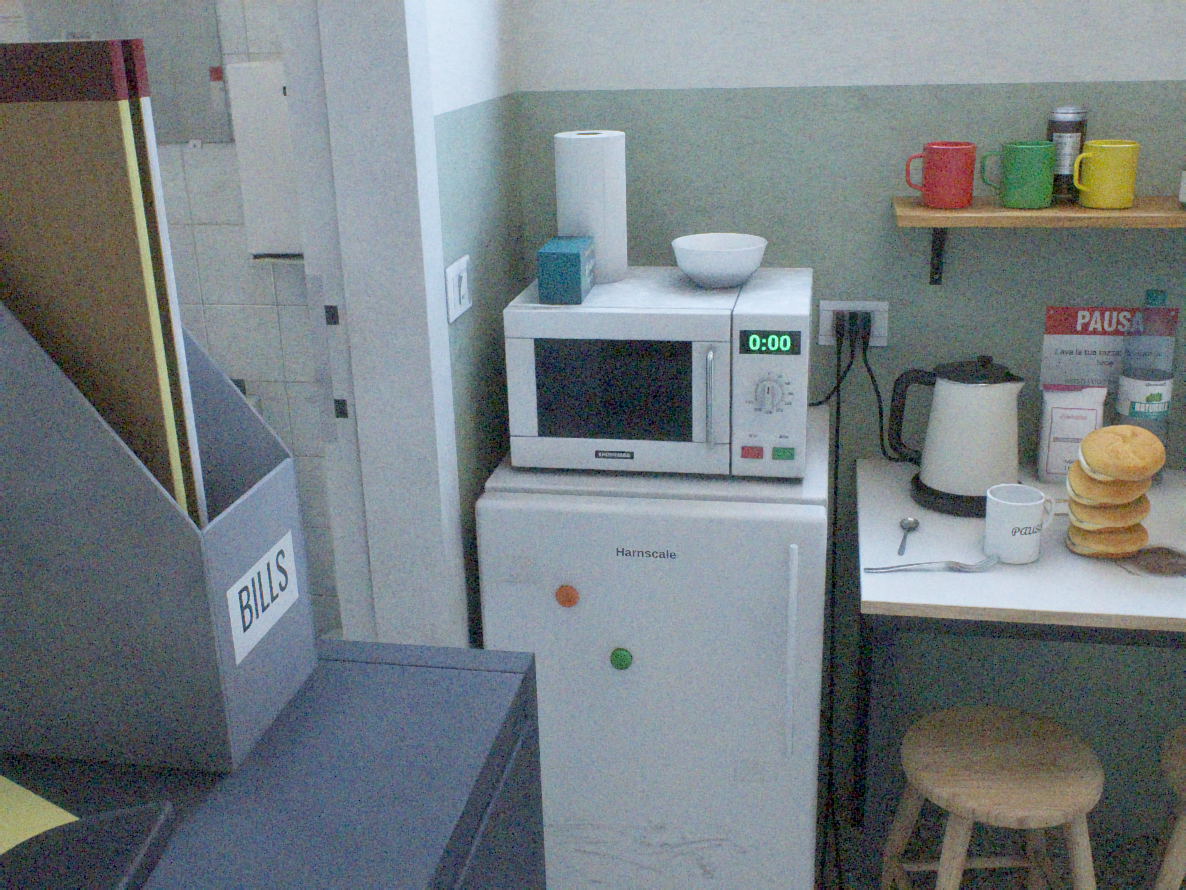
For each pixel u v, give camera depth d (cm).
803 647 184.1
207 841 49.5
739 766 192.7
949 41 201.6
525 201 222.8
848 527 231.9
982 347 216.7
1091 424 207.3
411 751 55.1
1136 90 199.0
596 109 215.3
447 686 60.3
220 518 52.0
